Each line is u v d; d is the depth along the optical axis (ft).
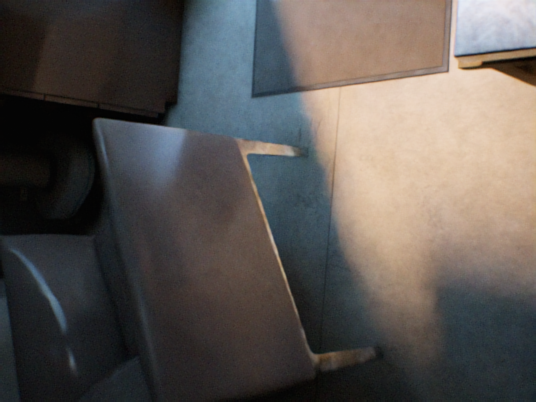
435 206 4.873
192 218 4.428
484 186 4.566
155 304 3.873
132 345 5.333
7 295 5.509
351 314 5.482
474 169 4.631
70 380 5.100
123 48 7.104
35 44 6.375
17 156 8.153
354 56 5.534
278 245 6.229
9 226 9.177
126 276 3.921
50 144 8.589
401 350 5.070
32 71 6.376
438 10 4.894
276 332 4.423
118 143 4.343
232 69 6.892
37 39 6.386
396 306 5.122
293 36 6.142
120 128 4.431
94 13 6.814
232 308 4.254
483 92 4.596
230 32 6.942
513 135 4.411
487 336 4.509
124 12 7.076
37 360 5.168
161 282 3.978
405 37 5.124
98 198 9.242
